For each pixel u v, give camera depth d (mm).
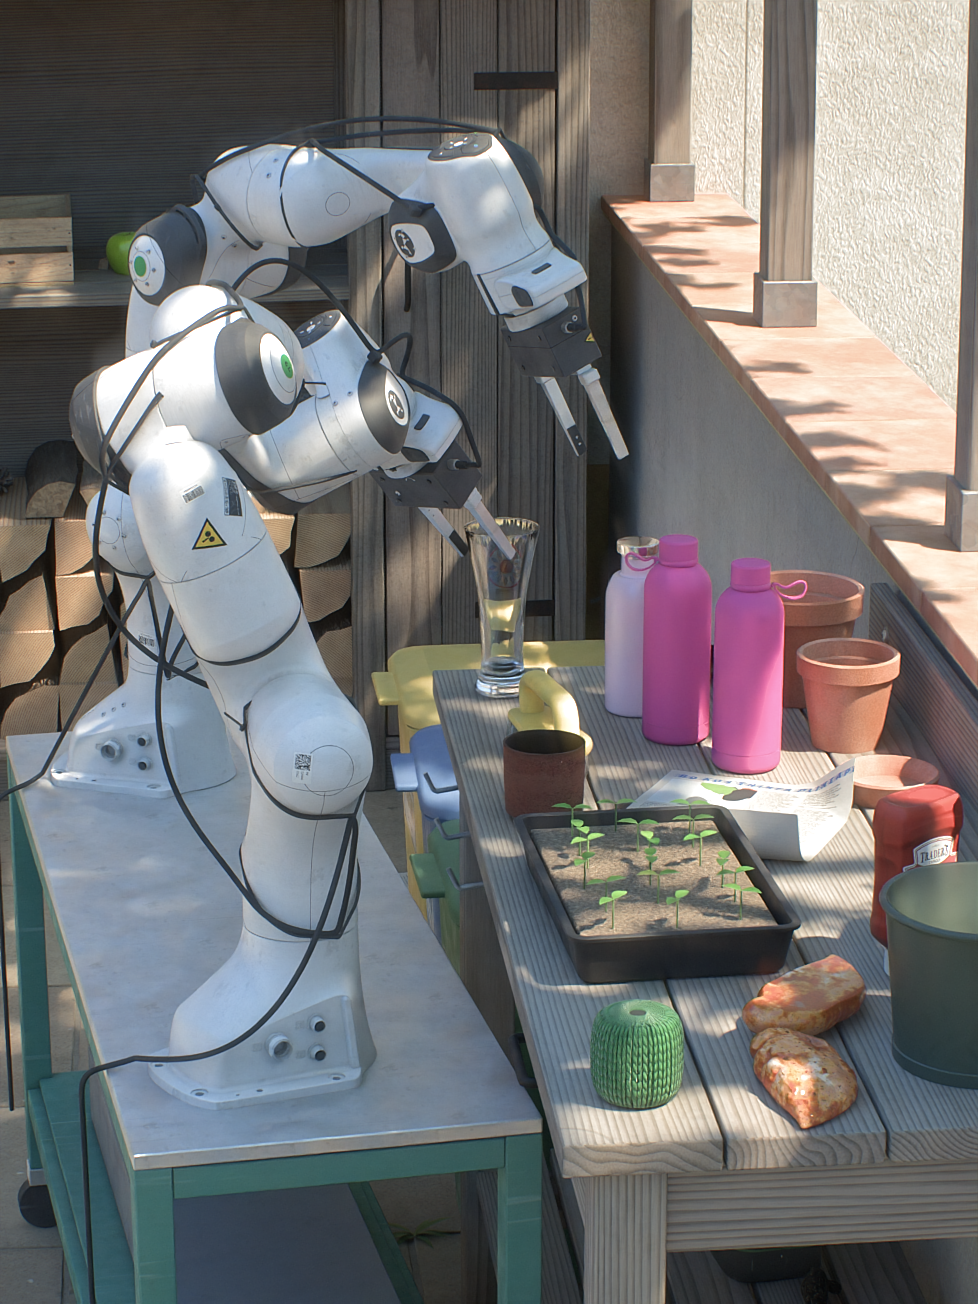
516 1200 3136
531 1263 3160
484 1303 4014
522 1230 3147
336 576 5981
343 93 6075
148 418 3051
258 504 5960
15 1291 4218
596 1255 2687
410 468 3569
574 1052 2805
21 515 5966
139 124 6106
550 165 5732
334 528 5970
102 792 3994
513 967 2989
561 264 3386
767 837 3222
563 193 5745
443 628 5976
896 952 2737
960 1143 2661
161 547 3026
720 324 5045
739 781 3464
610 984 2947
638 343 5939
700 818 3148
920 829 2895
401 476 3578
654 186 6136
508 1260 3154
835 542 4214
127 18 6043
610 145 6207
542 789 3314
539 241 3407
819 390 4602
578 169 5735
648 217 5986
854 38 6182
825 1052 2734
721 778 3474
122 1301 3732
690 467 5386
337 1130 3089
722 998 2915
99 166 6124
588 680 3801
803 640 3659
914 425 4400
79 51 6054
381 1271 3587
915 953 2710
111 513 3846
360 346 3474
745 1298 3648
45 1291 4219
